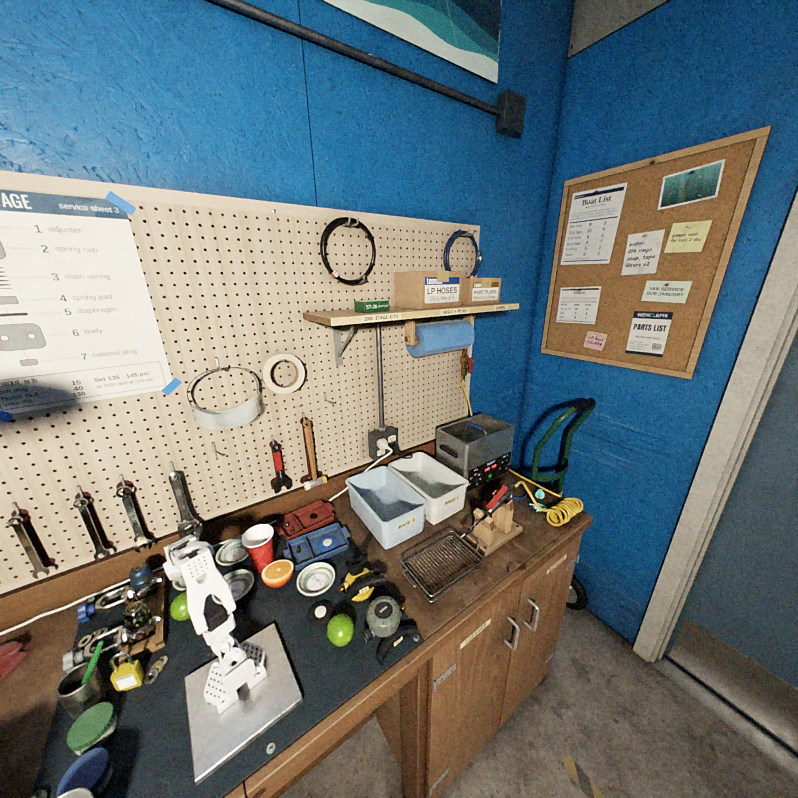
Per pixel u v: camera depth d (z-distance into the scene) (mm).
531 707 1287
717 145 943
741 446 1049
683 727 1222
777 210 887
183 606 718
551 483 1674
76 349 662
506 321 1457
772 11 828
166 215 684
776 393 1007
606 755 1154
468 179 1126
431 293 923
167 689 611
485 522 891
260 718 556
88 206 616
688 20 951
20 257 586
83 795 434
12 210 566
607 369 1334
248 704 575
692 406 1128
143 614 672
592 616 1631
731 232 956
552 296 1450
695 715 1255
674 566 1263
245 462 929
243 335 857
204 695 577
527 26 1089
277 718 559
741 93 897
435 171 1045
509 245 1332
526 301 1498
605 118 1166
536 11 1093
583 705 1290
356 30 810
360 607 759
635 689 1338
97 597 795
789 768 1114
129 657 599
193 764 504
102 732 532
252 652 646
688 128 996
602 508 1474
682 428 1165
